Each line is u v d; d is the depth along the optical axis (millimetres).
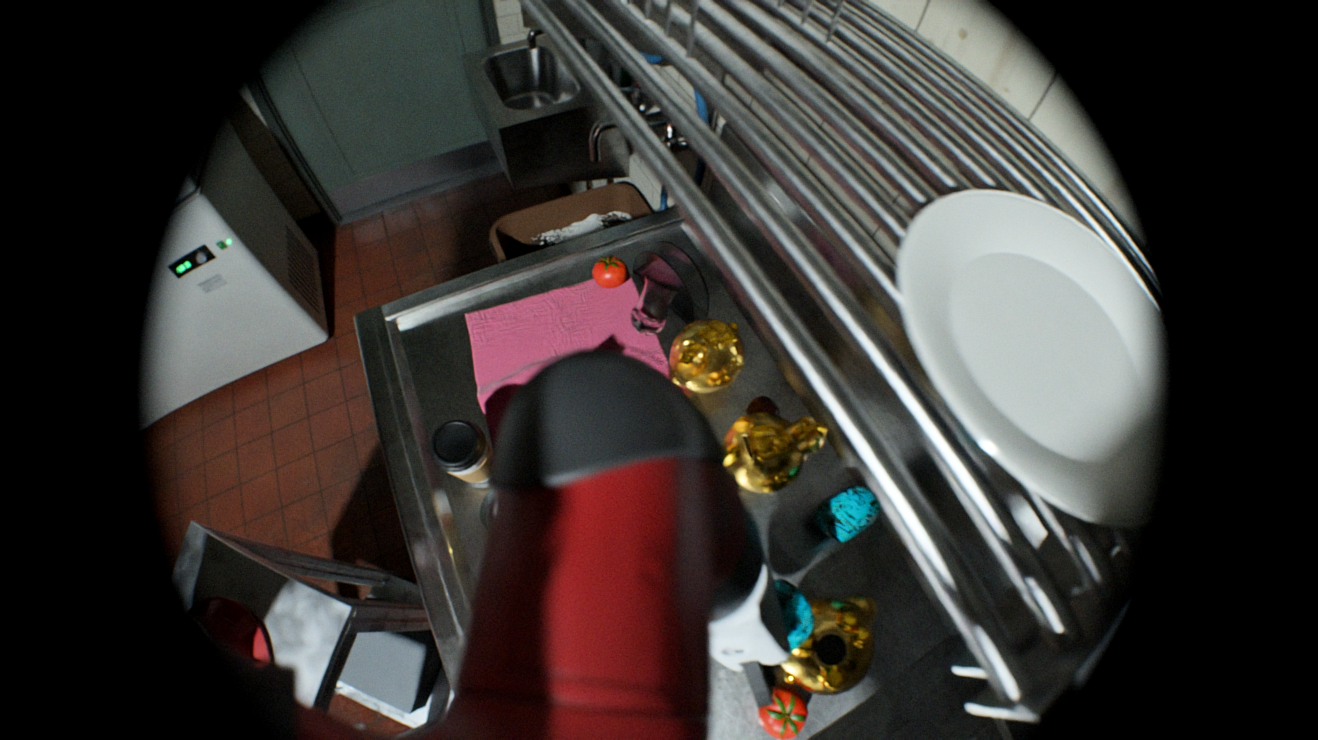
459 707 114
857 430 193
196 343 1301
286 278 1404
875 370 214
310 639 550
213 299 1222
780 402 690
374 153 1782
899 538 598
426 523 564
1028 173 289
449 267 1846
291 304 1409
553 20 338
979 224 239
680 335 632
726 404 683
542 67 1181
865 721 506
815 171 615
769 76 612
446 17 1477
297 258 1553
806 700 516
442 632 510
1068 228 239
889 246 552
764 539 599
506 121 974
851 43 368
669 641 123
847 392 201
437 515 570
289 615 560
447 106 1772
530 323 726
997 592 544
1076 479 174
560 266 782
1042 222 241
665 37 330
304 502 1397
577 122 1038
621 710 115
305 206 1775
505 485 153
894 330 563
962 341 211
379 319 693
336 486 1428
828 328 683
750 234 775
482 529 584
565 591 123
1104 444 190
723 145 271
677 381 600
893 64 344
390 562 1339
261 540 1330
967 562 576
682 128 287
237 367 1481
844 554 595
